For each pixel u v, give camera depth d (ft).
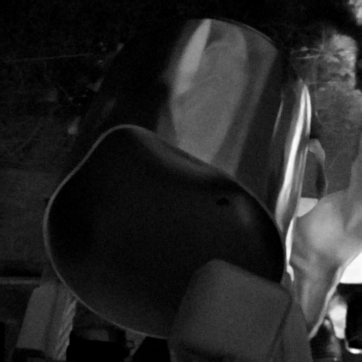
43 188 3.235
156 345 11.805
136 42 0.978
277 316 0.521
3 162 2.220
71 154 0.856
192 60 0.893
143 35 0.983
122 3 1.736
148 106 0.810
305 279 2.024
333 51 1.915
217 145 0.788
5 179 3.171
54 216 0.883
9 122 2.068
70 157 0.850
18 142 2.145
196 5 1.757
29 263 3.841
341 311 4.626
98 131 0.825
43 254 3.715
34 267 3.880
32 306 0.855
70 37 1.816
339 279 1.990
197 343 0.510
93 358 9.967
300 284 2.052
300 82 0.987
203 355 0.513
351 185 1.858
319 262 1.972
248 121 0.839
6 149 2.169
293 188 0.863
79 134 0.889
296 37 1.866
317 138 2.224
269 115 0.873
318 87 2.031
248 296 0.521
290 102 0.931
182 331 0.514
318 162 2.163
